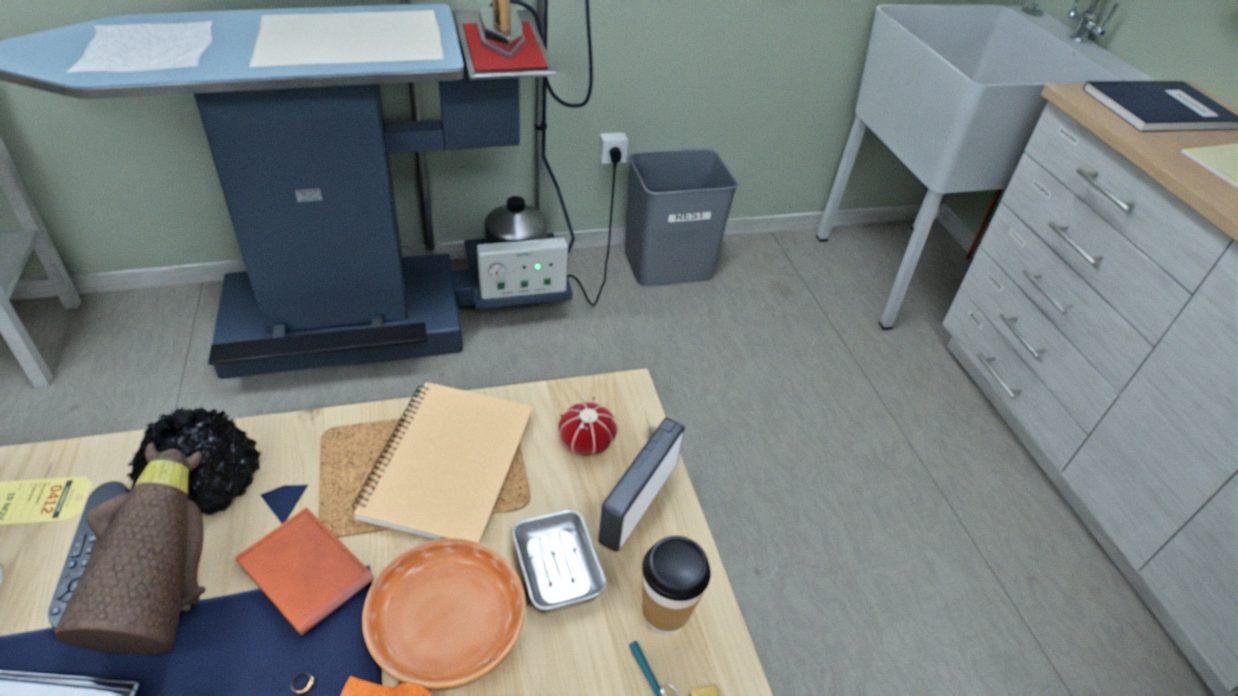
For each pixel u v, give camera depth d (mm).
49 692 678
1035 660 1745
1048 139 1937
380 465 919
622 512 809
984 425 2275
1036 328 2052
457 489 887
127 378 2185
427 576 813
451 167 2451
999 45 2487
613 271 2693
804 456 2145
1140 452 1773
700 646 785
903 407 2307
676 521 893
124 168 2203
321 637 764
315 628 770
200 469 829
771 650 1727
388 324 2276
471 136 2037
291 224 1988
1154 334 1705
